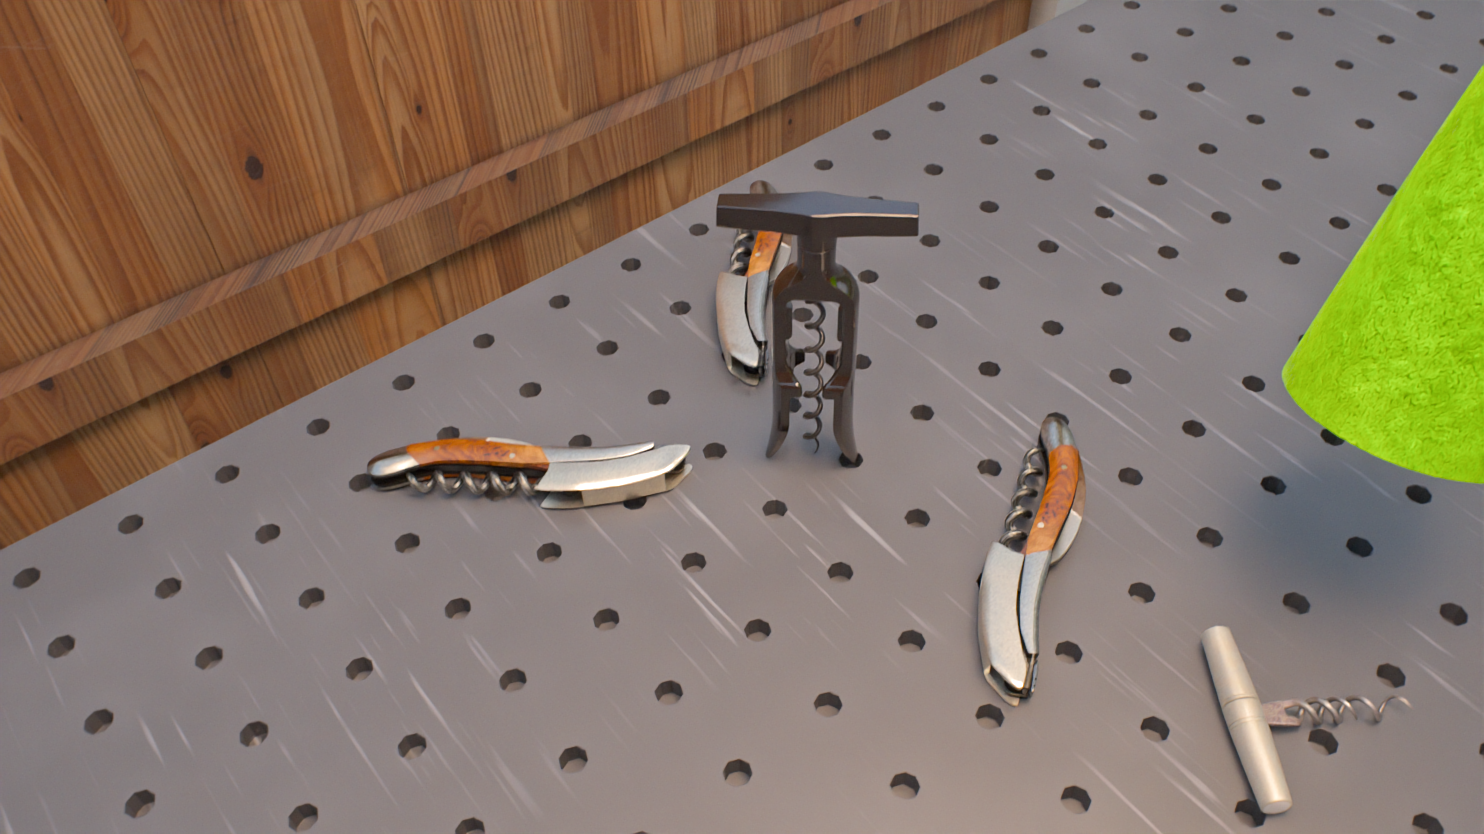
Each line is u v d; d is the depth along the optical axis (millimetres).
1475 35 909
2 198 1154
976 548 612
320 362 1501
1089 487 636
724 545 615
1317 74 879
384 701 561
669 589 599
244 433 669
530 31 1409
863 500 633
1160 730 555
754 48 1627
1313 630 578
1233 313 719
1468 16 926
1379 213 777
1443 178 444
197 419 1439
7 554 618
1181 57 896
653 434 664
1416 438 472
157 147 1219
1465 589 592
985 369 702
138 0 1126
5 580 608
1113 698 556
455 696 562
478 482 644
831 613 588
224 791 533
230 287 1333
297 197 1348
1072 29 923
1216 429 661
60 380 1257
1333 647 572
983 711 560
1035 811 522
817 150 829
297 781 536
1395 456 478
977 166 815
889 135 842
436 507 634
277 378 1475
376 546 618
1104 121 846
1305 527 617
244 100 1245
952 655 572
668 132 1583
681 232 775
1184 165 812
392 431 669
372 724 553
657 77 1570
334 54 1278
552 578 604
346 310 1479
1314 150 824
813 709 555
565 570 607
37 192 1171
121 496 642
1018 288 736
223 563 613
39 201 1177
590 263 757
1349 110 850
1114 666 567
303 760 542
